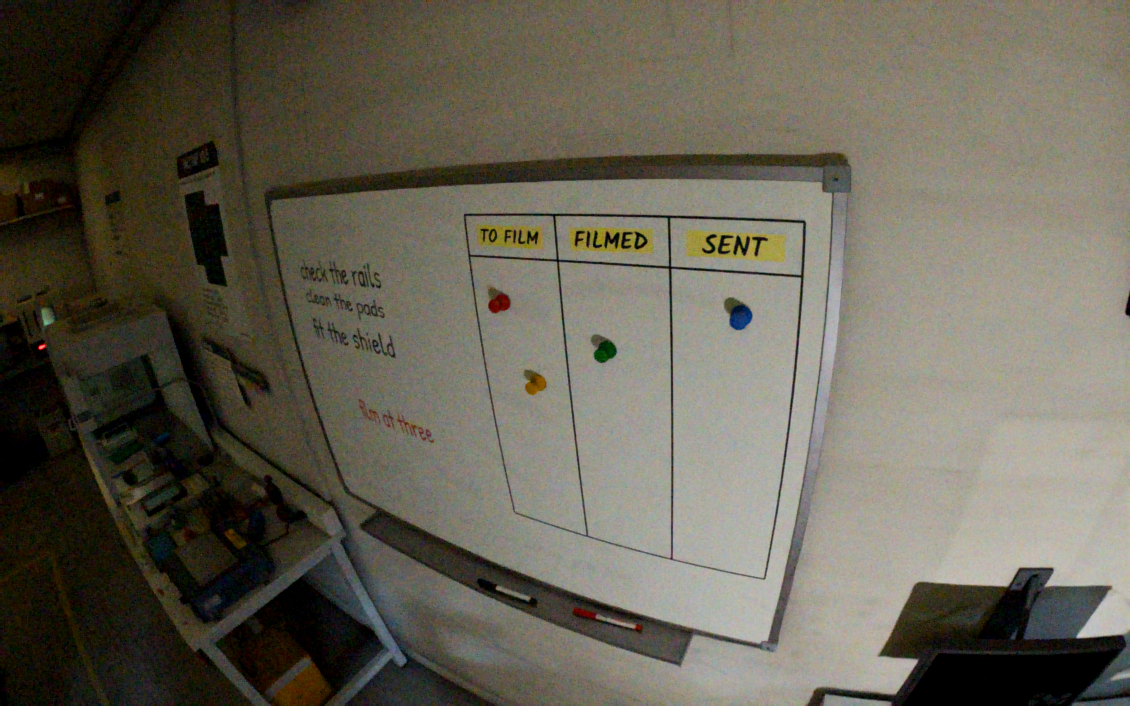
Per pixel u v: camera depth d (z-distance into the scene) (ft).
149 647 3.631
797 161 1.603
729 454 1.971
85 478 6.604
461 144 2.145
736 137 1.664
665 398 2.017
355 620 5.187
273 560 3.410
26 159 6.705
